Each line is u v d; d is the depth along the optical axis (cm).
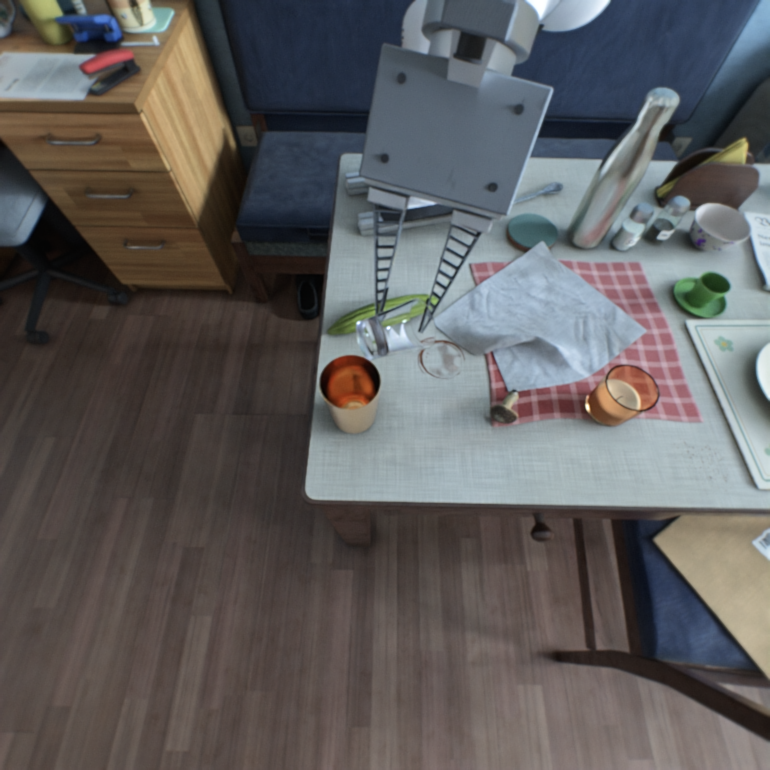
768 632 71.5
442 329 67.5
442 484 55.8
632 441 59.1
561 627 111.9
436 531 123.1
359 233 77.8
